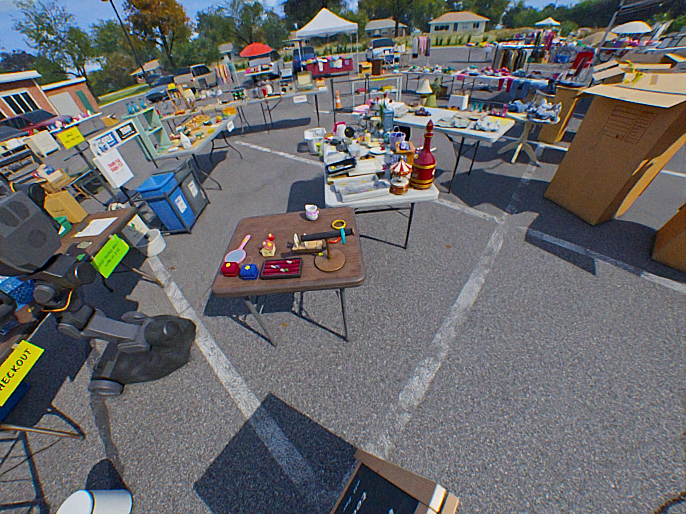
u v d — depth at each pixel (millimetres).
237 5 25734
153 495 1057
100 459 1180
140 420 1328
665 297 1454
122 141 2286
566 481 916
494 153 3411
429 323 1600
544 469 963
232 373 1502
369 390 1343
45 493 1071
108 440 1252
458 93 5178
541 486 923
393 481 586
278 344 1619
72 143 1706
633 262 1710
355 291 1873
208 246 2519
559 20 45469
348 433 1199
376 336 1581
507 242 2057
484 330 1509
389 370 1411
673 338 1256
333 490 1032
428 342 1505
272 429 1249
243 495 1044
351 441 1171
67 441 1253
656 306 1419
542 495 900
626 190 1817
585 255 1834
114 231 1616
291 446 1182
